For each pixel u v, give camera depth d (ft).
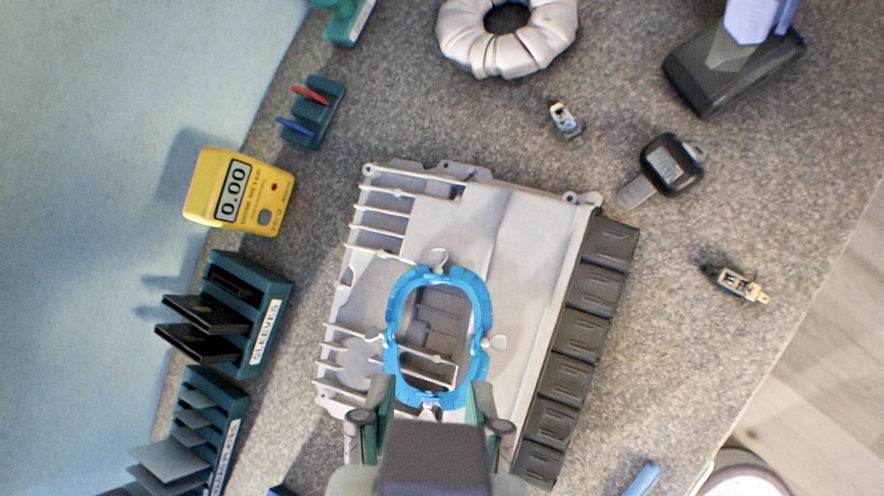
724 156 0.973
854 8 0.751
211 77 1.004
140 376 1.453
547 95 1.030
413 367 1.244
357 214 1.204
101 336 1.217
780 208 0.974
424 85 1.089
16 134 0.659
